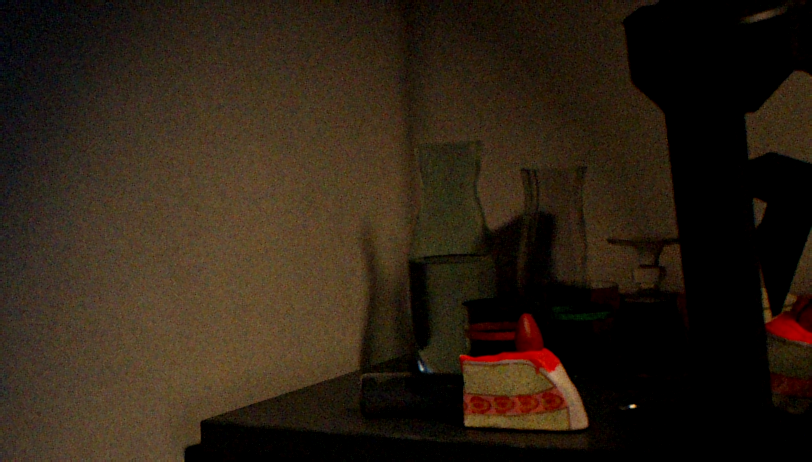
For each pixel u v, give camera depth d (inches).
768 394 46.45
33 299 63.01
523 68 79.99
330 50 77.55
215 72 70.80
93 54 64.65
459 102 82.00
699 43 43.50
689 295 45.73
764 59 42.70
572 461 61.26
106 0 65.01
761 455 46.42
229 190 72.19
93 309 65.75
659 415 65.79
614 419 65.51
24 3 61.46
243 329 73.76
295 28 75.20
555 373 63.37
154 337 68.88
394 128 82.50
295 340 77.03
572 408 63.44
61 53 63.22
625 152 78.11
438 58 82.18
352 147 79.63
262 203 74.19
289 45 74.93
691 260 45.25
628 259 78.93
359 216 80.57
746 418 46.43
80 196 64.66
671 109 43.70
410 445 64.65
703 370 46.49
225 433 69.06
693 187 44.33
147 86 67.35
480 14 80.65
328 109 77.78
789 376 58.31
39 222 62.96
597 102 78.40
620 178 78.46
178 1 68.50
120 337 67.17
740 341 45.53
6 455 62.47
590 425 64.70
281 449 67.76
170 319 69.63
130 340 67.68
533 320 64.12
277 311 75.72
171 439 70.28
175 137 69.00
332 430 66.43
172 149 68.91
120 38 65.83
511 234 81.79
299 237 76.67
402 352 84.70
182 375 70.55
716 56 42.48
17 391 62.69
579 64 78.53
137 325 67.96
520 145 80.75
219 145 71.40
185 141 69.54
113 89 65.73
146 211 67.88
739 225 44.11
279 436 67.71
